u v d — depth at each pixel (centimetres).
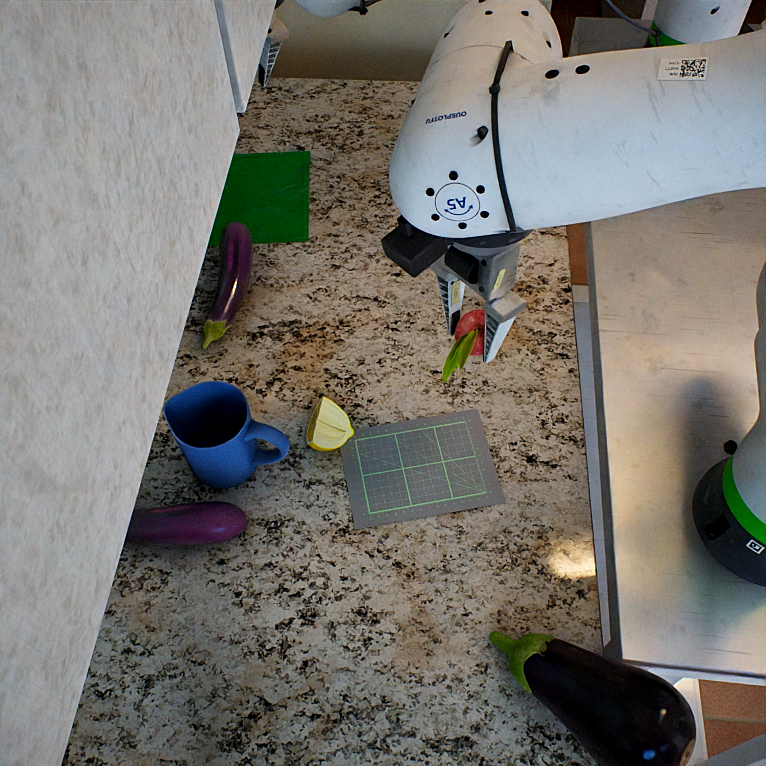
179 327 29.1
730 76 41.9
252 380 100.3
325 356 102.3
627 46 136.1
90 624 22.5
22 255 17.6
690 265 106.1
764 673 75.3
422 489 90.6
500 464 92.6
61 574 20.4
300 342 103.8
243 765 74.4
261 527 88.5
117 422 23.6
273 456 88.9
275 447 94.5
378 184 121.4
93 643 22.7
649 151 43.9
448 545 86.8
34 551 18.9
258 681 78.8
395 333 104.3
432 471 92.0
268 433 84.7
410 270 66.0
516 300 75.1
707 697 162.1
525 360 101.3
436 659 79.7
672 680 137.9
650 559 82.2
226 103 33.9
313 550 86.8
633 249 108.1
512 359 101.4
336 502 90.2
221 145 33.5
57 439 19.8
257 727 76.4
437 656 79.9
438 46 57.2
